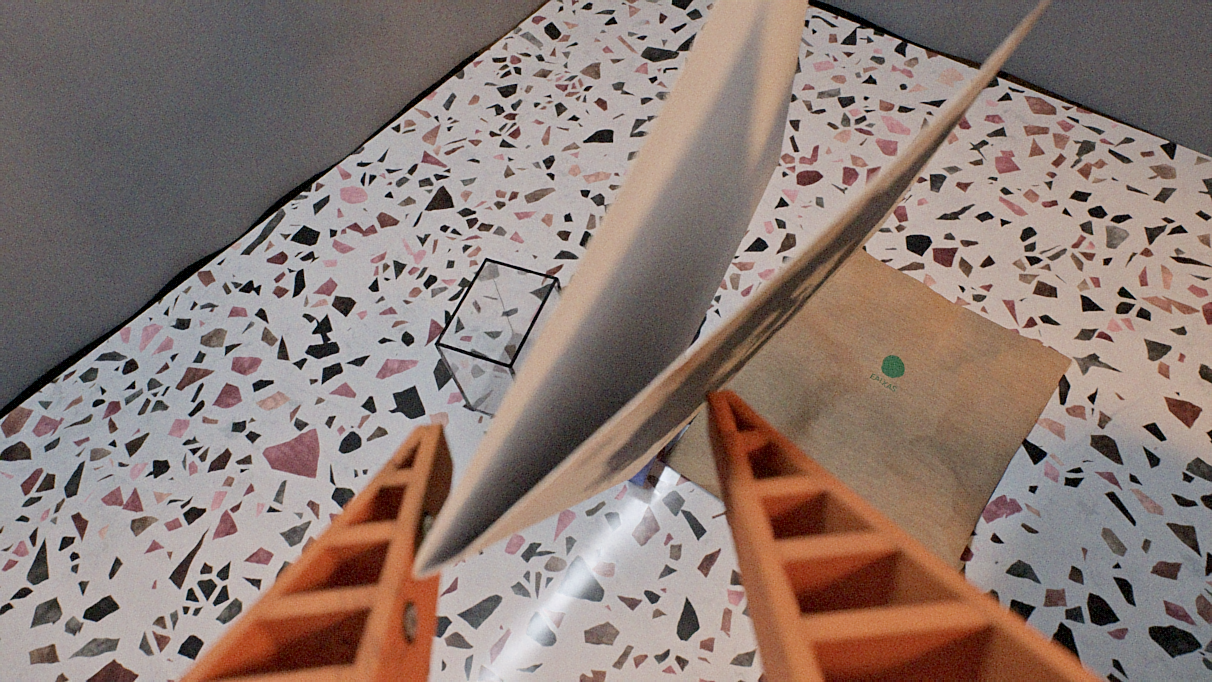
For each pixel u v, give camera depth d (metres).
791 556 0.086
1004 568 0.502
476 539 0.116
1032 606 0.489
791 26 0.161
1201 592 0.484
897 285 0.614
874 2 0.783
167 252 0.693
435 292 0.671
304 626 0.088
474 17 0.813
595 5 0.864
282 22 0.649
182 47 0.607
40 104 0.555
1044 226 0.642
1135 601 0.485
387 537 0.096
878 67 0.764
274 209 0.836
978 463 0.536
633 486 0.557
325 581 0.097
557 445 0.137
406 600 0.090
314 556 0.095
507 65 0.825
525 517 0.108
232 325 0.674
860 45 0.784
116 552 0.572
